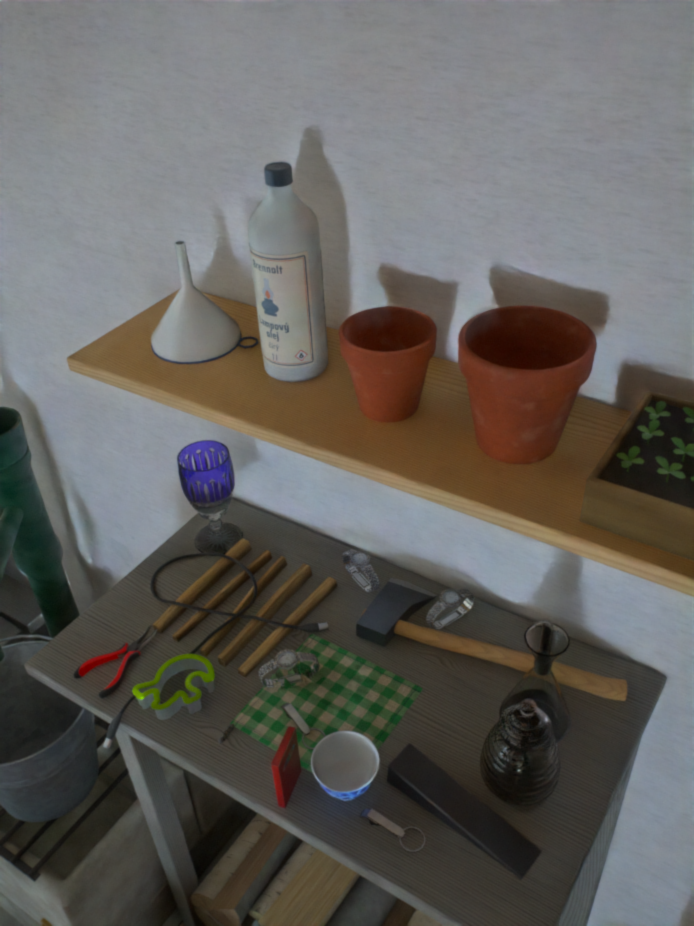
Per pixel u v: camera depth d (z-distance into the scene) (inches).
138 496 69.00
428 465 37.23
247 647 50.76
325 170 41.77
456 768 43.96
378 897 69.65
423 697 47.43
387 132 38.80
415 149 38.51
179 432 60.88
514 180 36.77
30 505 71.22
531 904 38.53
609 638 48.93
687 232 34.03
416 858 40.41
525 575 49.81
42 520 72.94
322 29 37.74
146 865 74.14
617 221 35.32
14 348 66.76
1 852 68.96
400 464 37.38
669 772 52.50
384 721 46.29
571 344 36.30
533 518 34.30
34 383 68.05
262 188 44.52
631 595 46.22
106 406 64.19
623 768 43.53
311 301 40.33
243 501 61.30
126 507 71.07
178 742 45.94
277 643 50.70
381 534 54.90
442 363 43.59
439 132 37.42
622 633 48.15
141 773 62.10
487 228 38.74
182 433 60.74
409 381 38.12
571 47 32.57
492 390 34.06
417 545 53.57
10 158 54.26
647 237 35.01
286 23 38.53
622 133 33.29
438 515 51.01
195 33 41.47
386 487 52.15
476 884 39.34
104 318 58.23
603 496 32.66
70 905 66.37
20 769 63.68
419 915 68.90
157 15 42.10
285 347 41.44
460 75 35.51
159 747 45.98
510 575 50.50
